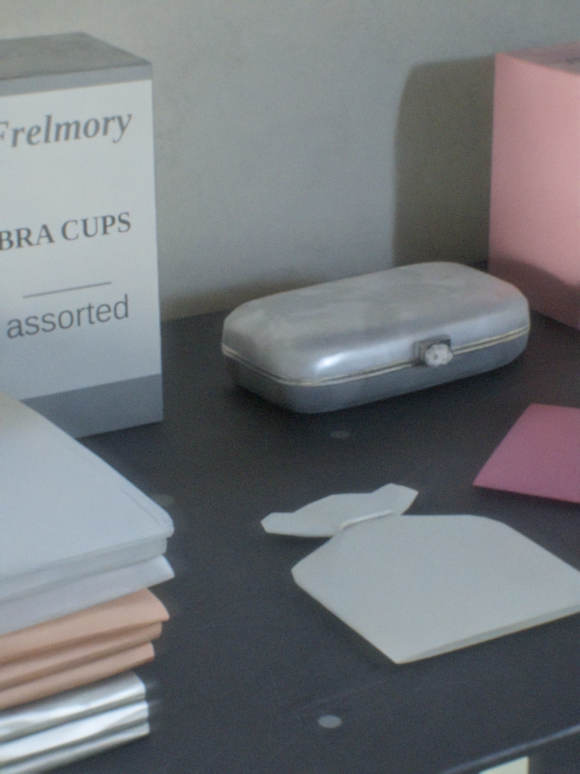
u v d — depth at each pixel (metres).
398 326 1.013
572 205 1.107
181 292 1.171
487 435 0.979
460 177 1.250
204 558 0.851
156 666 0.762
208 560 0.849
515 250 1.162
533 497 0.909
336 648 0.774
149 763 0.696
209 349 1.099
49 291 0.943
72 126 0.920
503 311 1.049
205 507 0.900
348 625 0.792
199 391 1.038
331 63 1.172
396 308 1.033
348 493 0.914
